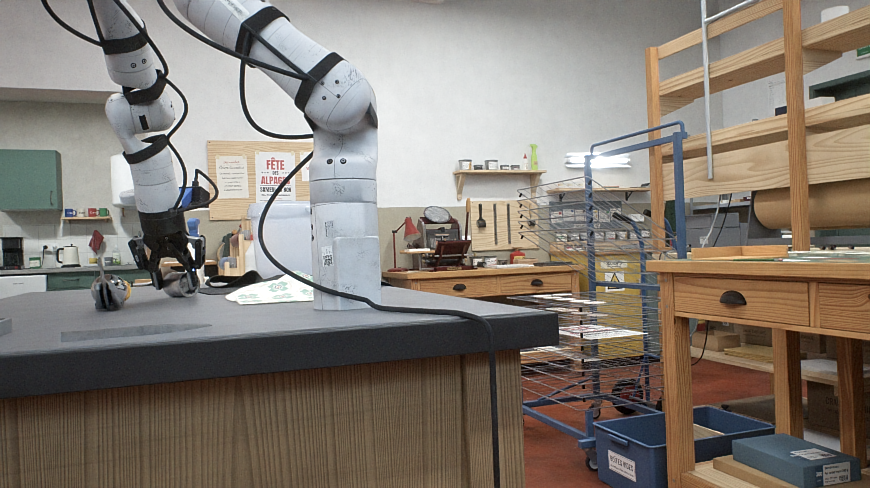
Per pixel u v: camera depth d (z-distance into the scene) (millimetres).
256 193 4802
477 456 763
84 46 4460
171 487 665
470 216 5371
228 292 1328
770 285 1894
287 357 664
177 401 668
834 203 2499
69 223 7117
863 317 1634
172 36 4646
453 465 766
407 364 750
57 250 6902
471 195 5382
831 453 2100
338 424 722
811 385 2931
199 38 800
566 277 4959
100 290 986
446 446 764
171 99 4636
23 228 6963
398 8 5203
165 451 664
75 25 4444
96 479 643
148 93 1086
